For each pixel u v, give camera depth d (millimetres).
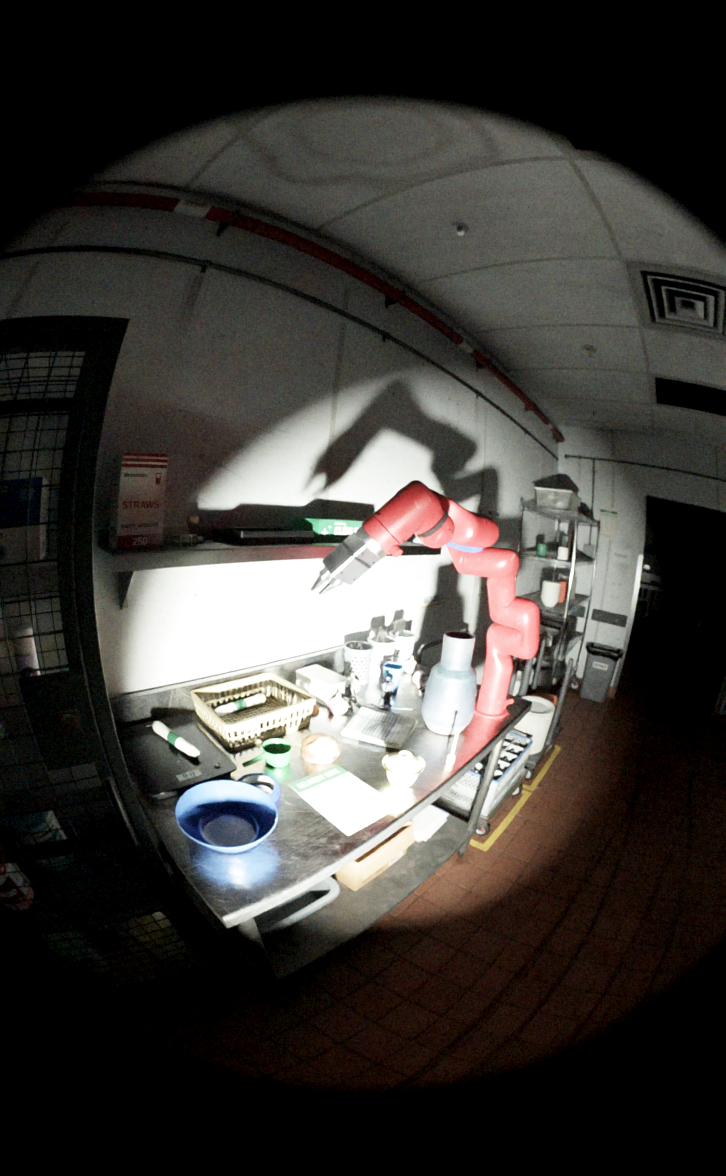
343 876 1095
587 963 634
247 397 1015
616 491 3025
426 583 1906
